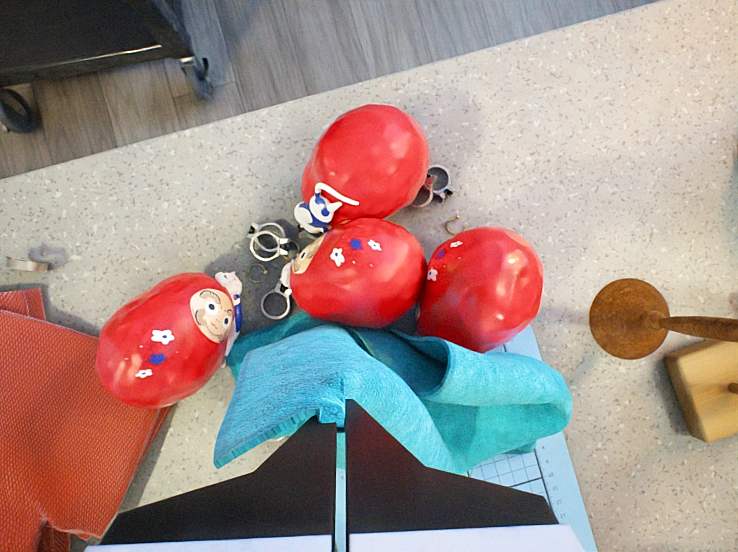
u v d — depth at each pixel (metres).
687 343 0.300
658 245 0.302
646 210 0.302
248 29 1.225
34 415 0.277
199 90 1.126
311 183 0.251
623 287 0.294
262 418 0.118
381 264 0.223
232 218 0.297
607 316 0.292
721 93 0.306
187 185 0.297
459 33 1.235
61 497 0.272
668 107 0.305
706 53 0.306
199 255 0.296
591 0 1.245
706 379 0.283
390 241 0.229
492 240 0.219
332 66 1.226
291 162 0.299
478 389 0.213
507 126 0.302
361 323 0.242
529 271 0.215
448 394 0.207
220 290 0.261
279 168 0.298
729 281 0.302
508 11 1.239
